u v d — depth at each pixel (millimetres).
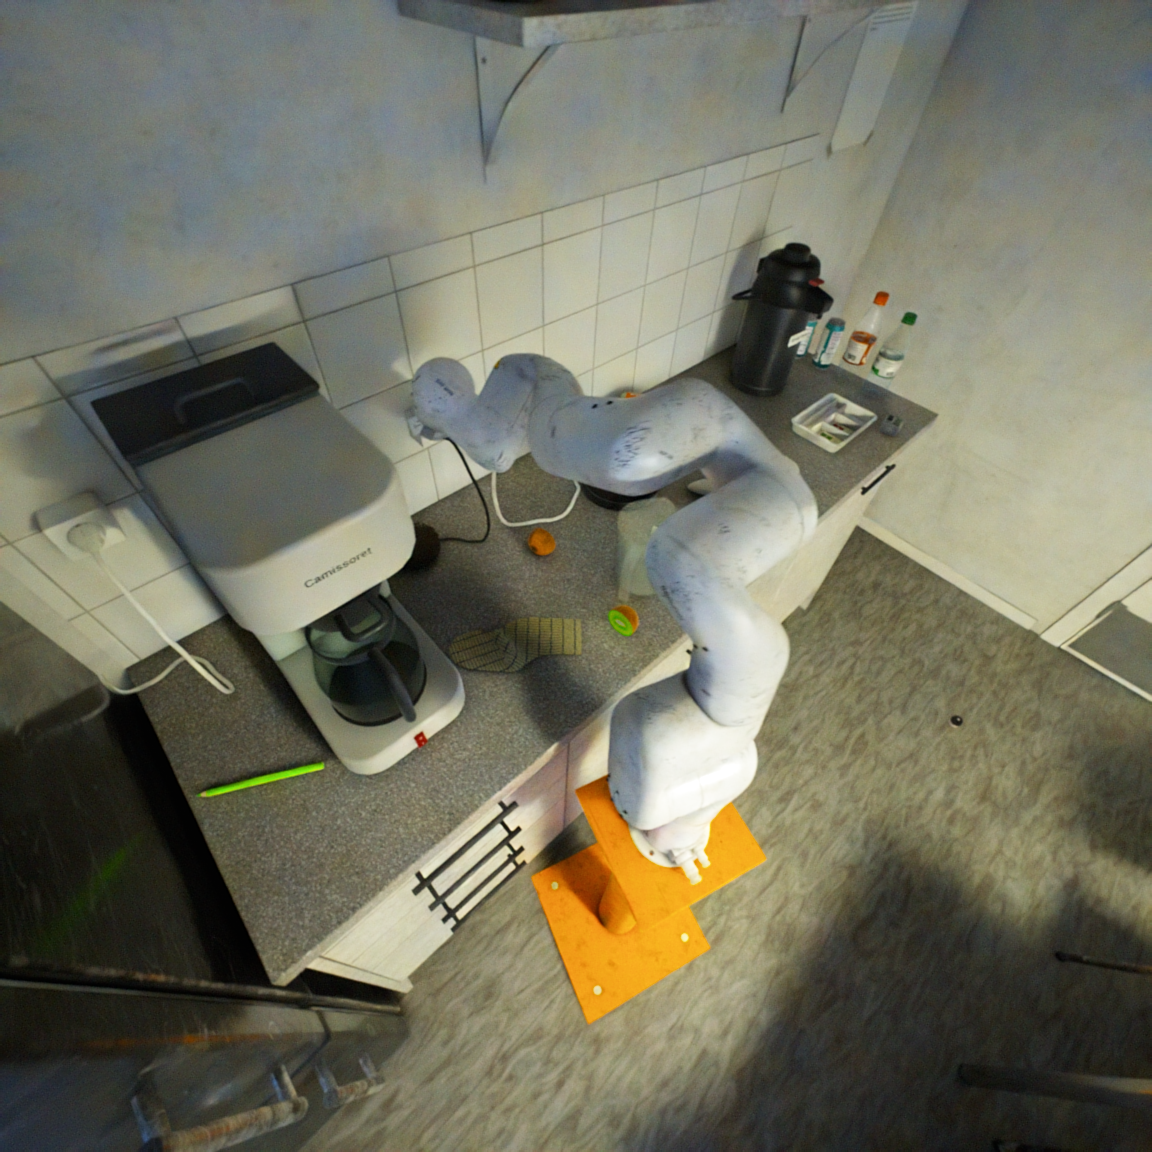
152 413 601
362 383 917
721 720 526
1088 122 1418
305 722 878
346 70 668
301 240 740
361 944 929
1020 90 1475
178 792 869
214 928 685
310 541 512
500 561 1101
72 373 655
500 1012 1372
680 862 798
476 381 1080
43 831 496
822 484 1278
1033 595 2092
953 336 1861
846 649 2079
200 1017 538
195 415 601
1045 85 1440
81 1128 451
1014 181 1567
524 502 1208
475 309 982
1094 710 1949
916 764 1805
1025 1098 1307
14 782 502
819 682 1987
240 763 834
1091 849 1658
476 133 811
